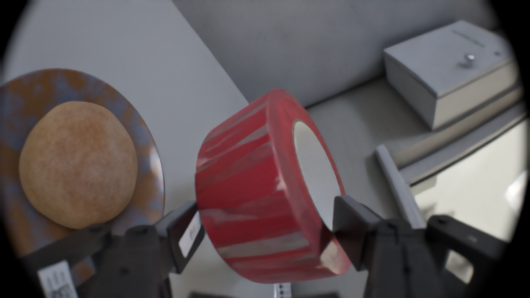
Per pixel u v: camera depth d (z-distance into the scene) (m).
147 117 0.202
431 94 0.357
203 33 0.547
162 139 0.213
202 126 0.302
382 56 0.590
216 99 0.379
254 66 0.639
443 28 0.425
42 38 0.088
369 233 0.056
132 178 0.109
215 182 0.085
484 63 0.268
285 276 0.078
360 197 0.442
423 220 0.372
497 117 0.340
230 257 0.082
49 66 0.096
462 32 0.363
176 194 0.202
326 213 0.139
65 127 0.069
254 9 0.501
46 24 0.091
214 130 0.114
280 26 0.540
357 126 0.584
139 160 0.162
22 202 0.057
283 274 0.077
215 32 0.548
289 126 0.101
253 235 0.073
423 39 0.453
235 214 0.077
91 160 0.079
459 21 0.394
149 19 0.252
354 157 0.524
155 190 0.161
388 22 0.496
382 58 0.595
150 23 0.252
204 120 0.313
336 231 0.087
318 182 0.157
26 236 0.052
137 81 0.201
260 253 0.074
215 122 0.344
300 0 0.478
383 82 0.631
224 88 0.435
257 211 0.071
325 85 0.690
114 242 0.050
